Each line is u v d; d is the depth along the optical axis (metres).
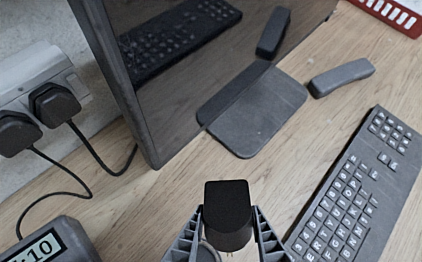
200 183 0.477
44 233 0.359
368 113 0.588
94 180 0.462
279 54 0.465
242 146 0.506
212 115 0.401
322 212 0.453
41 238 0.357
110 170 0.451
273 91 0.575
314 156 0.525
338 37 0.696
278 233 0.450
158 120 0.279
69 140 0.464
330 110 0.582
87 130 0.484
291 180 0.497
